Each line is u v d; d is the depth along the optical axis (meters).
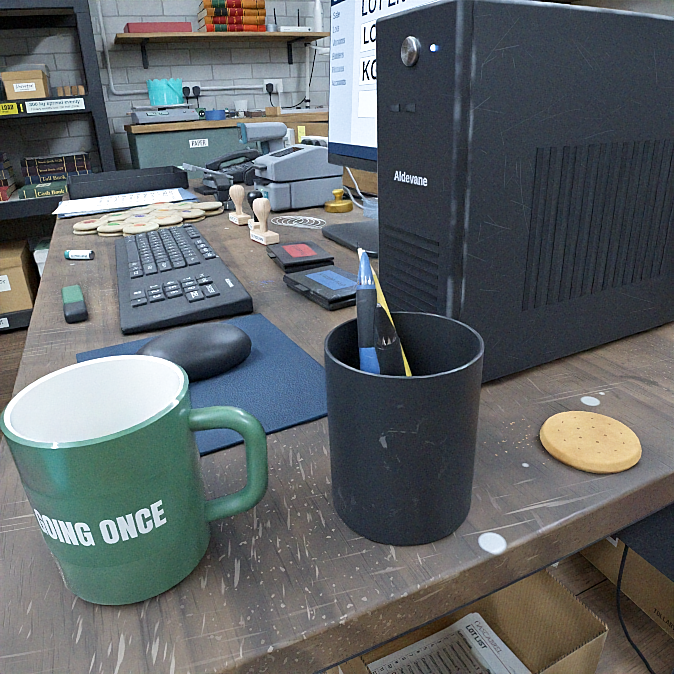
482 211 0.354
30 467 0.209
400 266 0.416
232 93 3.134
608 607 1.043
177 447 0.233
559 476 0.318
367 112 0.874
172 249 0.785
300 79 3.268
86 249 0.901
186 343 0.434
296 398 0.410
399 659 0.955
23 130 2.756
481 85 0.320
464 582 0.263
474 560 0.263
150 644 0.225
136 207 1.154
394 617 0.249
